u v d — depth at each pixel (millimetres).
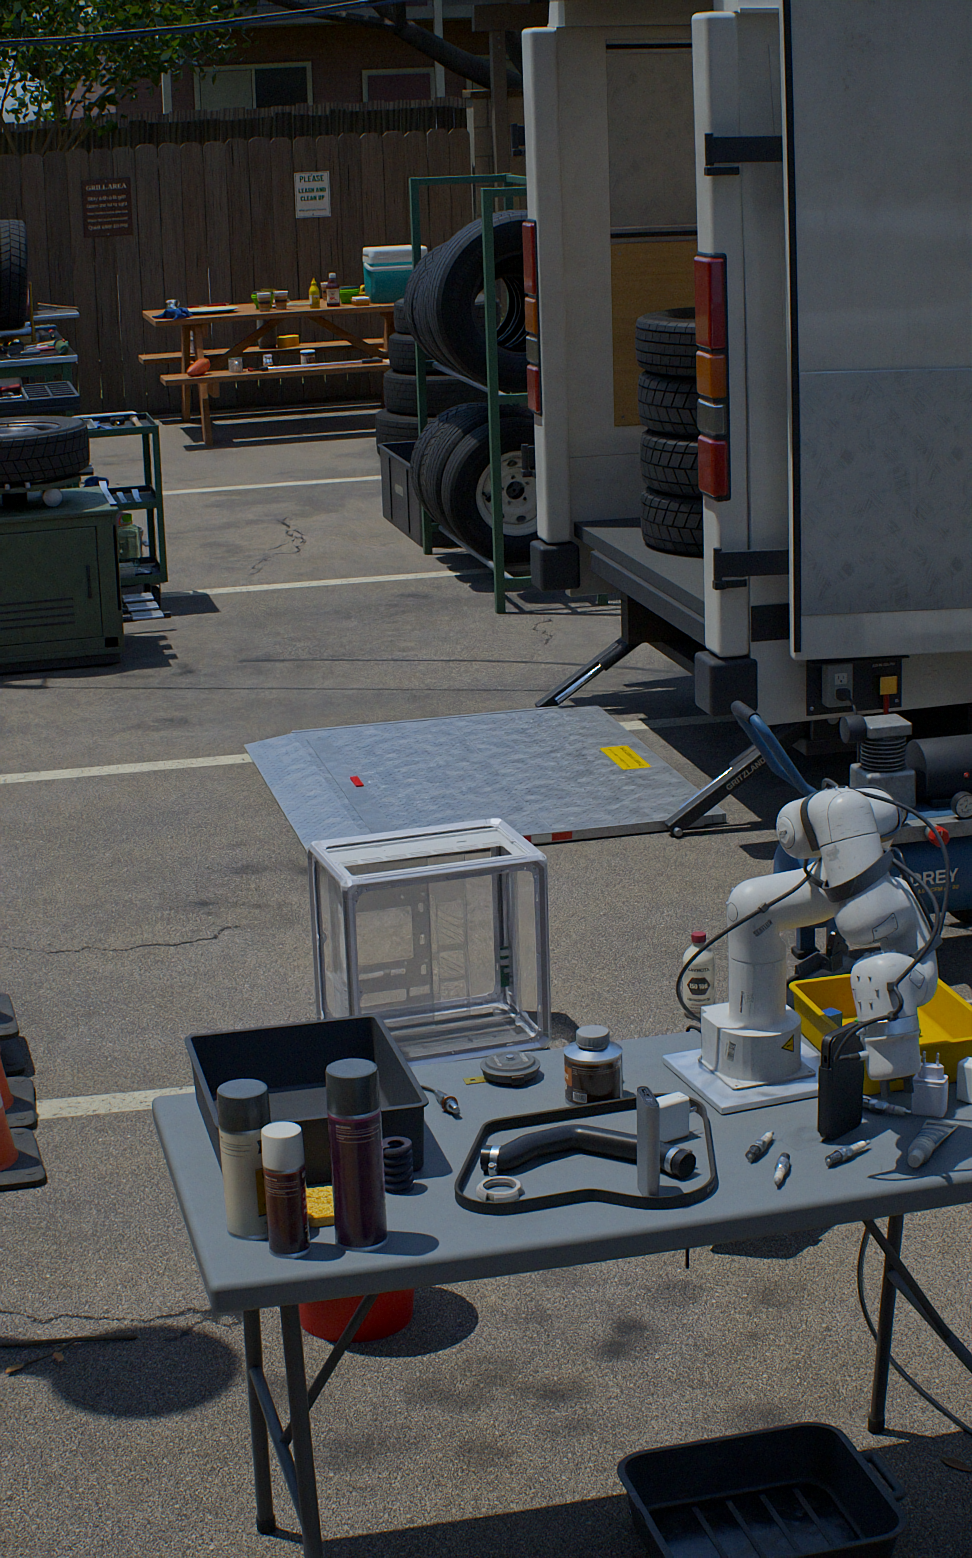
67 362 11851
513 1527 3693
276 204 15995
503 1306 4397
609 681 8805
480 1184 3168
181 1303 4439
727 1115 3377
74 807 7522
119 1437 3981
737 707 5775
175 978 6073
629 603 8174
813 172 6235
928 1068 3328
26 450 8980
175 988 6006
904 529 6502
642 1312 4354
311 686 8884
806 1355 4174
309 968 6114
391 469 11827
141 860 6994
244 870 6878
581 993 5888
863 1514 3617
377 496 12736
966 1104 3372
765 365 6502
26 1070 5526
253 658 9337
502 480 10358
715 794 7028
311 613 10066
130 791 7670
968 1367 3496
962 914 6220
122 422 10259
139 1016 5833
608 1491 3783
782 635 6719
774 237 6436
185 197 15841
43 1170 4966
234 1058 3480
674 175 8154
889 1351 3853
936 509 6494
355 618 9944
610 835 7047
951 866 5850
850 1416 3967
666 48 8017
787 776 5914
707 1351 4206
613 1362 4184
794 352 6354
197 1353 4257
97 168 15659
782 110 6215
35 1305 4438
